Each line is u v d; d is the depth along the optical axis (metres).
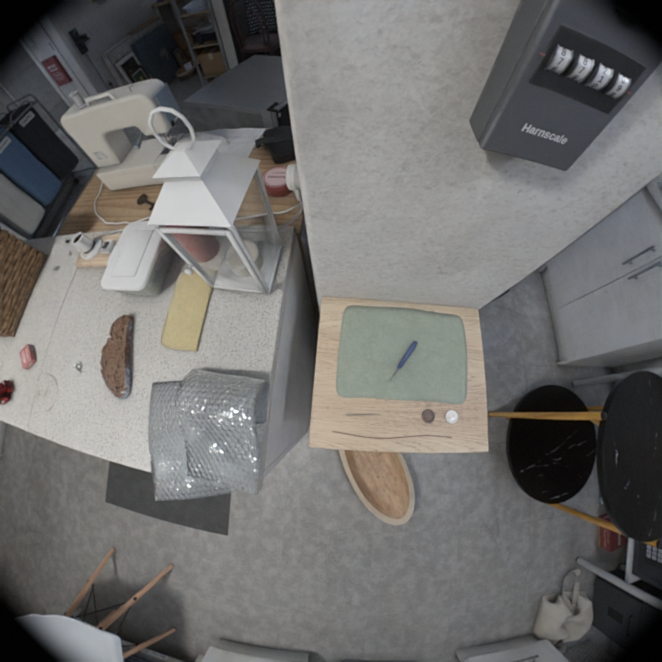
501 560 0.963
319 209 0.284
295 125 0.185
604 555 0.919
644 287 0.760
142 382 0.411
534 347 1.320
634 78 0.075
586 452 0.965
